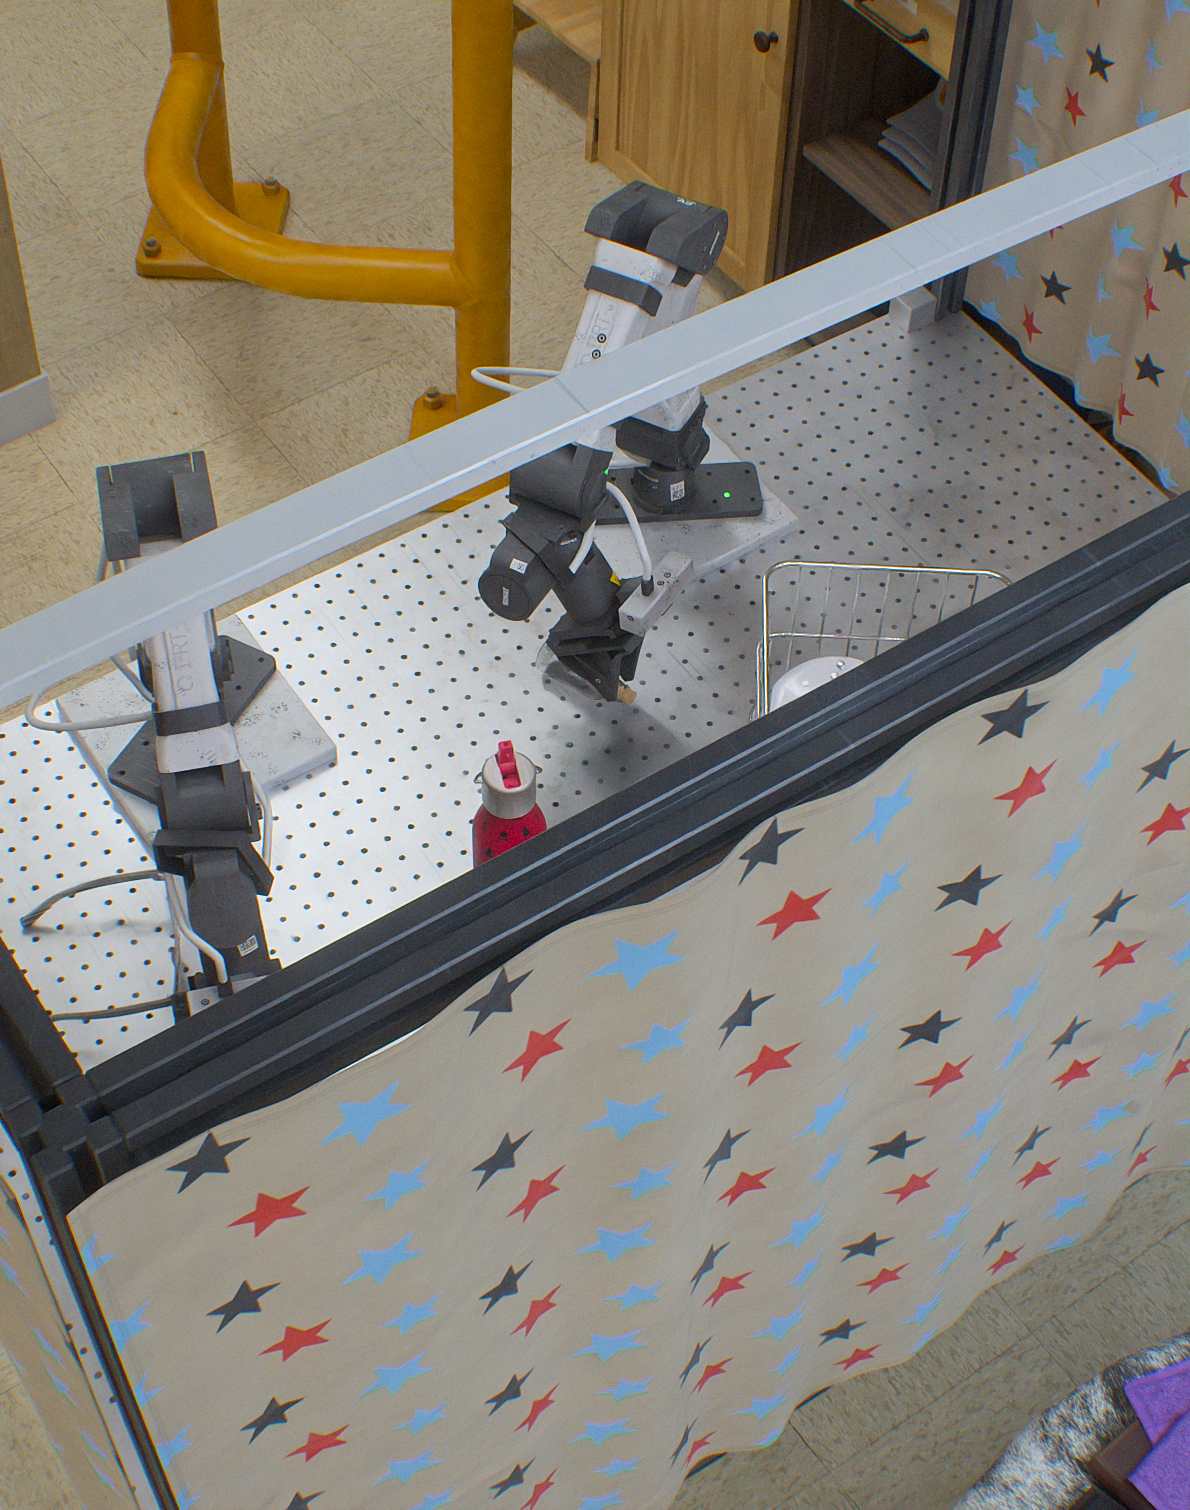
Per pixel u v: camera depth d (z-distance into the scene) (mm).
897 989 1383
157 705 1964
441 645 2370
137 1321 1097
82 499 3565
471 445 1256
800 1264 1596
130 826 2222
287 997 1063
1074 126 2401
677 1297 1478
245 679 2302
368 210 3999
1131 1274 2822
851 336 2669
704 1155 1357
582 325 2113
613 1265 1400
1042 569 1236
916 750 1173
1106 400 2596
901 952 1347
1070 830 1349
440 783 2266
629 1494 1736
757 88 3465
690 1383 1659
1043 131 2456
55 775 2256
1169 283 2388
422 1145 1130
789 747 1169
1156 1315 2788
